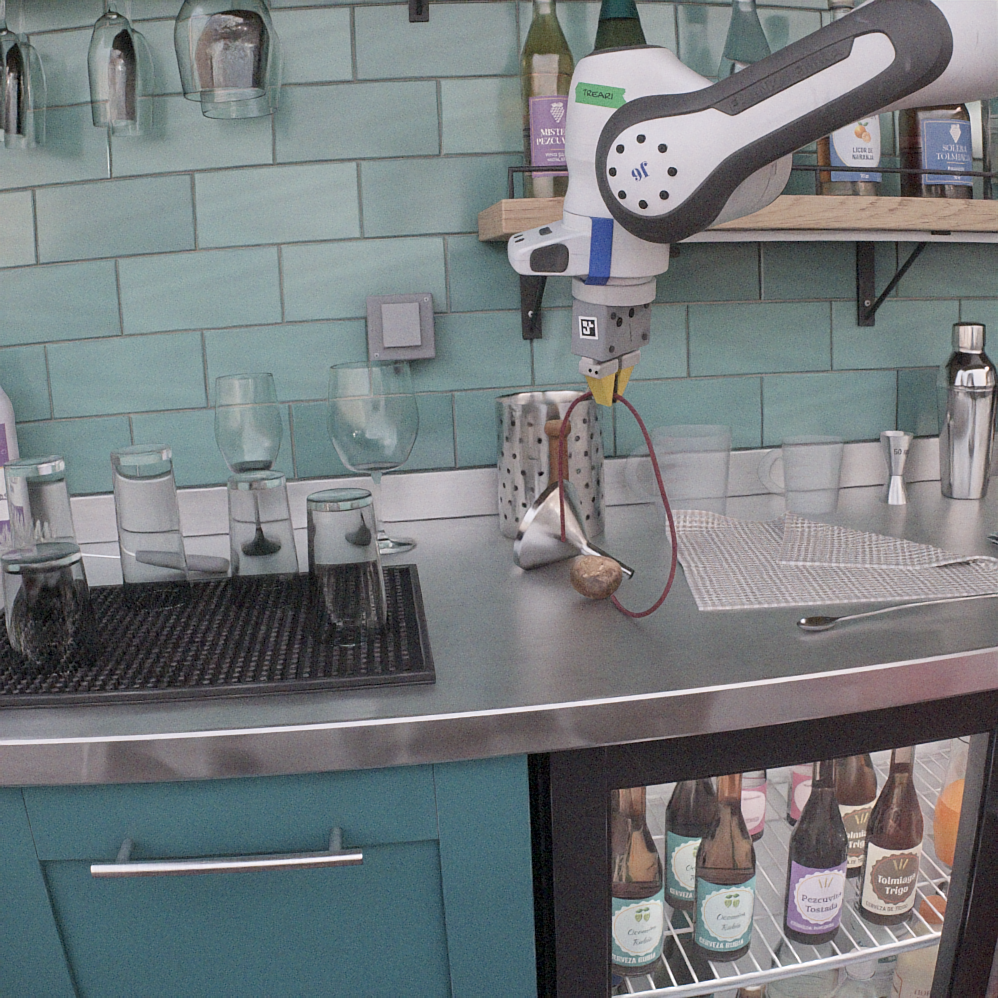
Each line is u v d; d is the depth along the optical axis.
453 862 0.763
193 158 1.165
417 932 0.781
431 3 1.166
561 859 0.801
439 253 1.227
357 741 0.711
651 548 1.108
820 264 1.293
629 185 0.663
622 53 0.733
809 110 0.601
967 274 1.323
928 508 1.217
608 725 0.734
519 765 0.754
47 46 1.111
